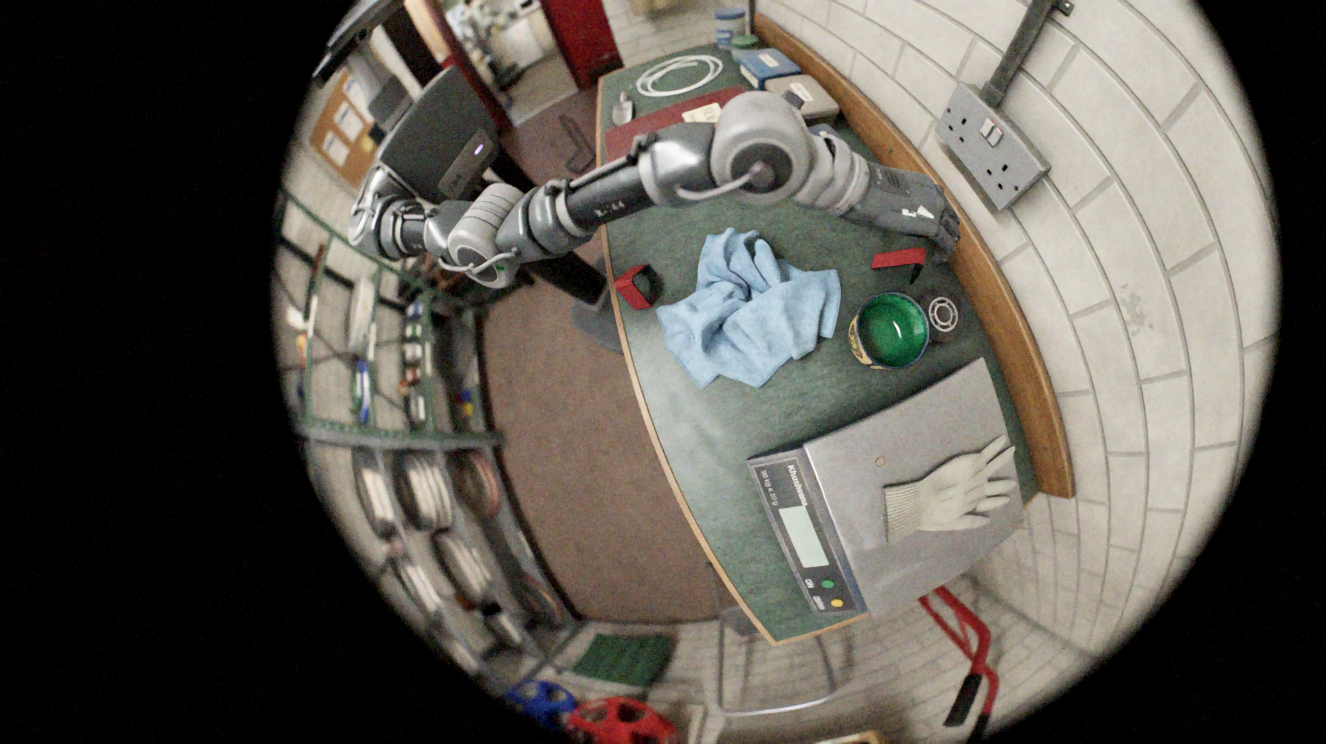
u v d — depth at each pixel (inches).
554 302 51.18
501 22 68.76
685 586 31.55
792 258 16.58
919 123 14.88
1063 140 6.94
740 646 20.14
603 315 41.03
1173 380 3.12
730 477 12.23
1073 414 9.13
